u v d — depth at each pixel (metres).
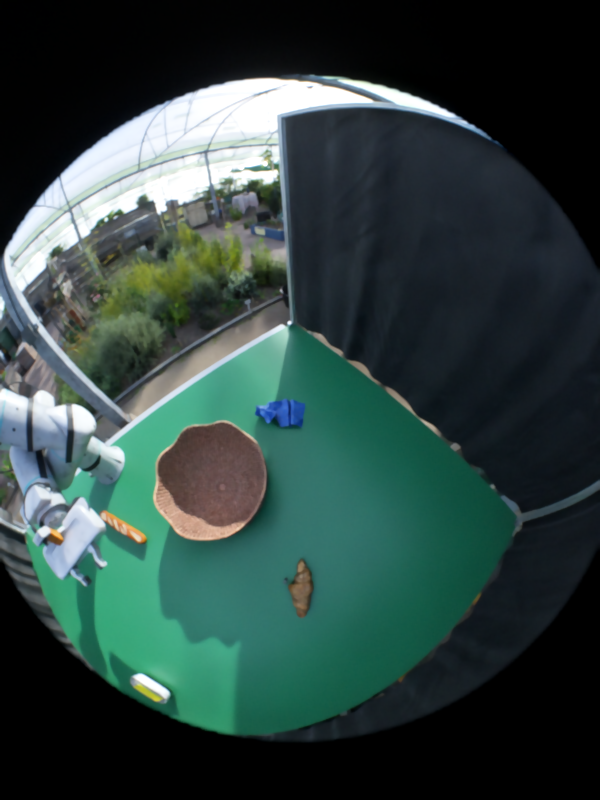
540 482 0.411
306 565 0.527
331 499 0.623
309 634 0.418
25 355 2.461
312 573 0.514
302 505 0.617
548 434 0.353
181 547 0.549
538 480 0.416
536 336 0.289
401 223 0.400
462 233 0.308
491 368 0.437
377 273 0.561
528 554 0.348
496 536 0.498
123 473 0.669
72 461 0.337
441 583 0.457
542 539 0.336
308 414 0.775
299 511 0.608
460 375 0.525
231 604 0.466
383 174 0.322
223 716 0.192
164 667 0.307
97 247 4.078
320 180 0.451
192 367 2.175
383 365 0.766
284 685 0.317
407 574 0.489
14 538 0.335
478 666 0.141
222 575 0.511
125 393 2.002
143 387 2.069
